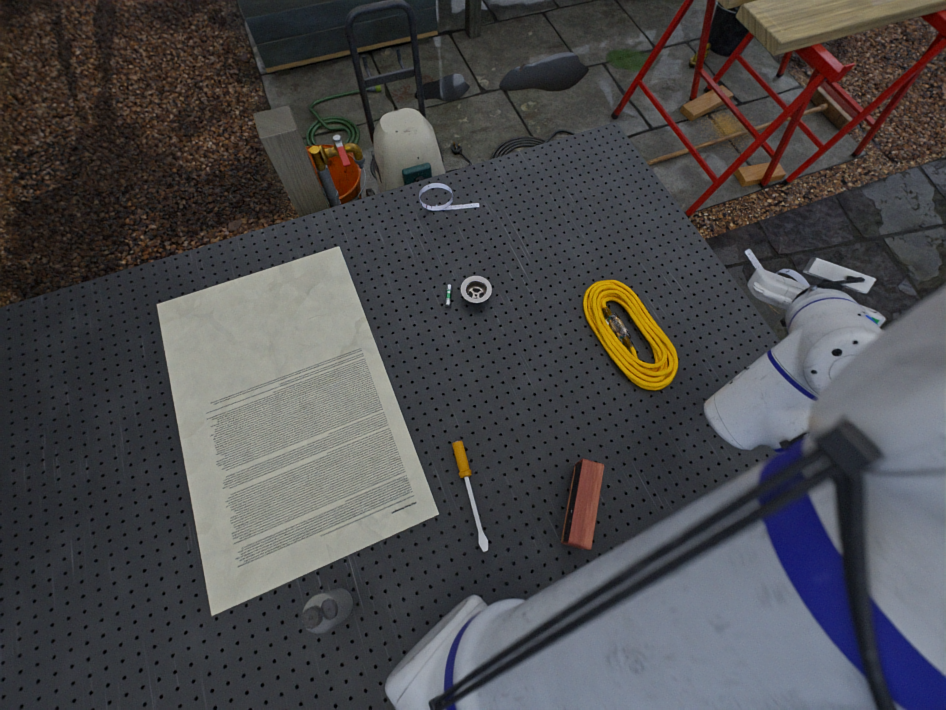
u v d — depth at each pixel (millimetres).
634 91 2252
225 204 2078
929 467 153
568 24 2679
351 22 1341
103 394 923
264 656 755
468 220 1125
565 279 1065
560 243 1109
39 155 2160
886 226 2146
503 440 910
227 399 926
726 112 2421
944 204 2211
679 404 952
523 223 1127
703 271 1086
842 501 170
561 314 1028
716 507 261
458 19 2666
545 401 945
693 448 915
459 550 828
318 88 2400
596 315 997
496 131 2314
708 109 2390
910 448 155
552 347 995
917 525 168
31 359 948
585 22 2692
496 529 844
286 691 737
